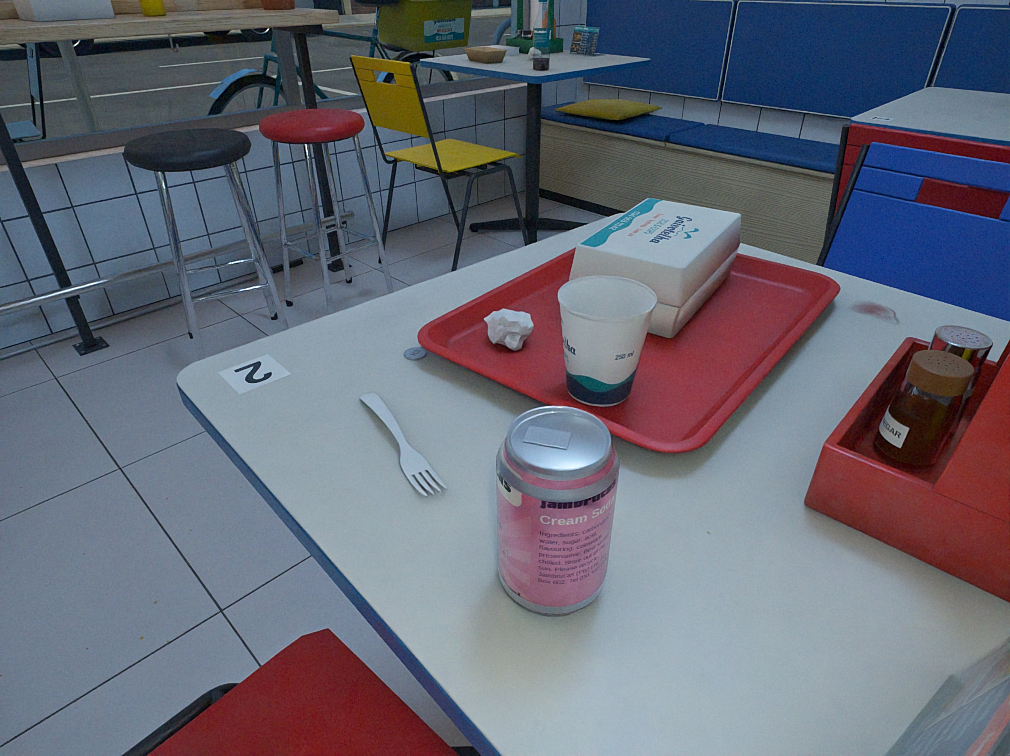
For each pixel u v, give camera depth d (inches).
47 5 66.74
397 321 26.88
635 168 116.52
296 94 101.02
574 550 13.05
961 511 14.73
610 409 21.28
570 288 21.23
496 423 20.82
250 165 96.89
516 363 23.78
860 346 24.91
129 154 66.07
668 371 23.25
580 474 12.25
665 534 16.71
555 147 128.06
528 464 12.31
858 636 14.14
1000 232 38.40
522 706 12.86
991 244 38.80
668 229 27.03
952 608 14.74
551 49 110.34
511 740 12.29
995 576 14.81
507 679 13.35
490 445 19.87
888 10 93.38
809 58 103.24
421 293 29.22
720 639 14.10
